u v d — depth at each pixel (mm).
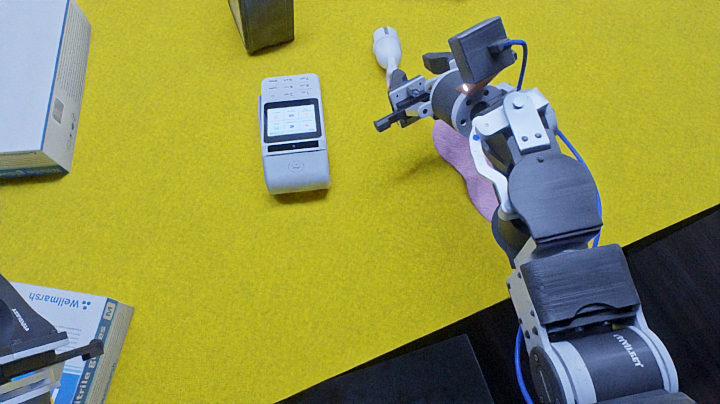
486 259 566
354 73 663
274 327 539
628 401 323
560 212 361
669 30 687
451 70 499
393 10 703
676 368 1294
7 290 334
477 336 1328
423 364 852
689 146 619
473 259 566
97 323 478
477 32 395
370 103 645
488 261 565
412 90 508
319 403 830
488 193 594
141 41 685
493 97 471
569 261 355
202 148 622
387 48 626
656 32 686
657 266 1397
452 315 543
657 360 331
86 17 702
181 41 685
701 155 614
